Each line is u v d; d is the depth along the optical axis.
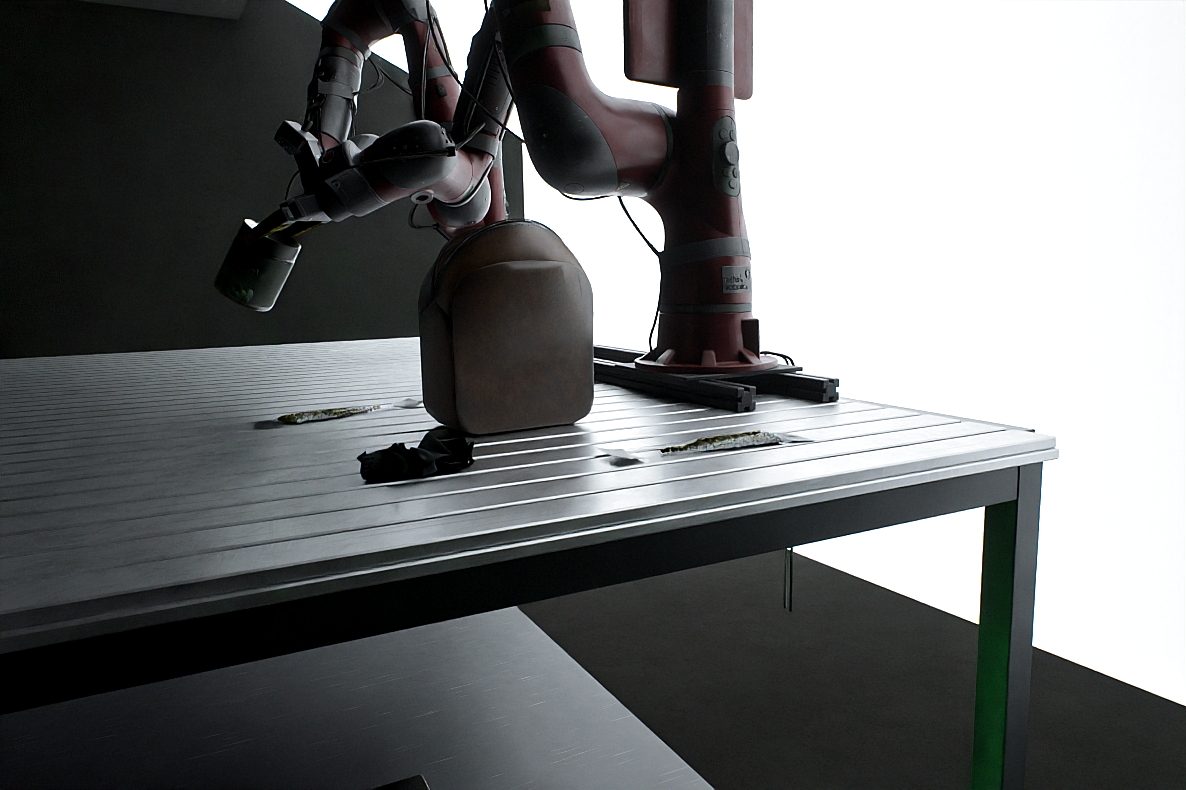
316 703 1.707
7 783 1.454
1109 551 2.218
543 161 1.106
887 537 2.872
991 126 2.403
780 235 3.198
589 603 2.801
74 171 3.944
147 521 0.616
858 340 2.906
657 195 1.215
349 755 1.518
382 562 0.545
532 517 0.606
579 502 0.644
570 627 2.613
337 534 0.576
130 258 4.099
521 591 0.601
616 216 4.214
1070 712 2.058
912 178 2.653
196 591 0.495
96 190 3.997
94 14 3.913
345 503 0.655
